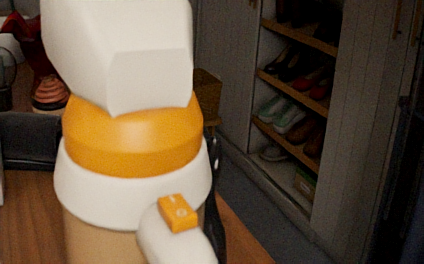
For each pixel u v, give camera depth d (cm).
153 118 17.4
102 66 16.4
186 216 15.3
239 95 242.3
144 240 16.6
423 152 68.3
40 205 40.2
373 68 144.6
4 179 42.0
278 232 197.5
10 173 44.8
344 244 167.3
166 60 17.5
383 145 143.6
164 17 18.3
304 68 223.6
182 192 18.4
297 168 210.9
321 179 178.2
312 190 201.5
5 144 44.0
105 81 16.4
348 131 160.1
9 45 78.7
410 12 126.4
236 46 239.9
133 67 16.8
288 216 208.7
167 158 17.8
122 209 17.2
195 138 19.1
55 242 35.6
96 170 17.4
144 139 17.1
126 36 16.8
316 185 197.7
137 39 17.0
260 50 226.1
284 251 184.9
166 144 17.6
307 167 210.5
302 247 188.3
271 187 216.2
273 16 223.3
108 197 17.2
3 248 33.8
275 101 231.1
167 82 17.9
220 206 43.5
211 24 266.6
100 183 17.2
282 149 242.0
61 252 34.6
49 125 44.6
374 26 141.9
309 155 197.2
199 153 20.0
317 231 183.6
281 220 206.6
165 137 17.6
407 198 73.2
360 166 155.4
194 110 19.5
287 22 213.7
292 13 202.3
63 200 18.3
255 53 223.7
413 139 71.5
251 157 242.7
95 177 17.3
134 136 17.0
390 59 136.7
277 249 185.9
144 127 17.2
